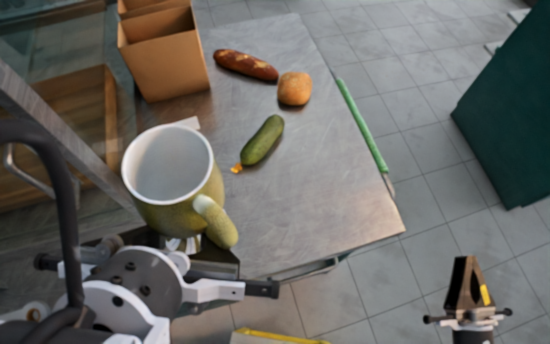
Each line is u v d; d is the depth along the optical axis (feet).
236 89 2.563
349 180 2.210
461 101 5.703
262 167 2.248
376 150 2.641
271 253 1.982
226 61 2.587
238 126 2.401
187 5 2.227
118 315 0.447
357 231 2.048
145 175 0.889
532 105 4.238
